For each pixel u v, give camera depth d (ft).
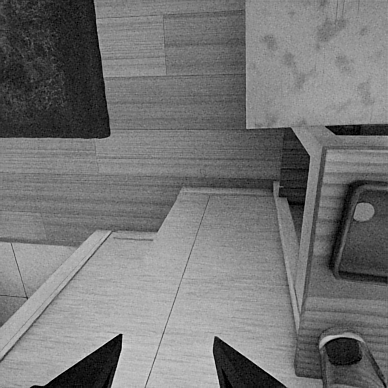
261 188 4.035
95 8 3.525
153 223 4.494
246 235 2.986
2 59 3.901
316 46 1.224
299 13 1.191
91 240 4.377
